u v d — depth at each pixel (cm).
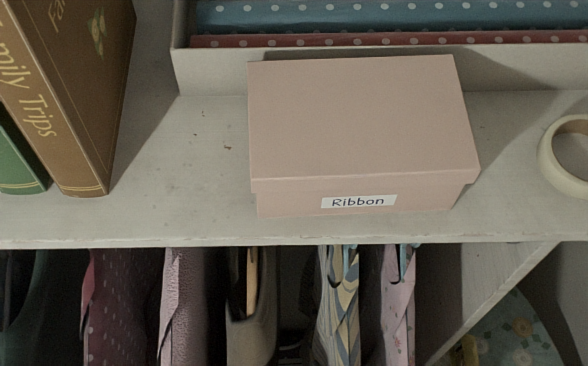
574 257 144.6
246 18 65.2
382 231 58.0
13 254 76.2
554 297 155.2
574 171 61.6
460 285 91.1
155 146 62.5
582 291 141.1
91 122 54.0
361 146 52.6
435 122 54.0
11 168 55.0
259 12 65.3
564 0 66.6
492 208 59.4
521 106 65.6
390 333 77.9
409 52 60.4
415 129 53.6
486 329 136.1
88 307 75.5
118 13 62.9
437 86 56.0
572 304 145.9
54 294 88.9
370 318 98.9
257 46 62.8
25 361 76.6
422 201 57.2
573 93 66.6
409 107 54.8
